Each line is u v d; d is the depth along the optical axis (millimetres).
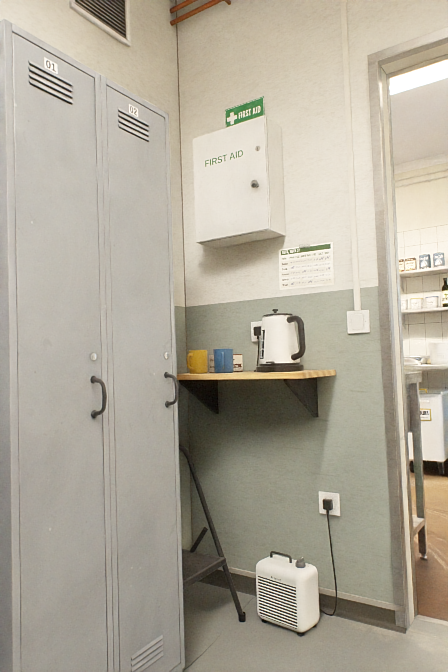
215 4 2392
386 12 2005
